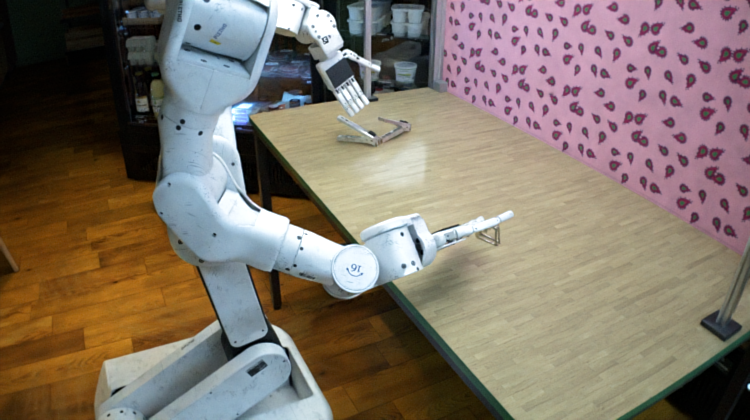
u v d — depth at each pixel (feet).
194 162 2.583
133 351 6.540
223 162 2.887
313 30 4.514
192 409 3.972
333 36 4.634
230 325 3.952
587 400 2.603
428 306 3.266
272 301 7.299
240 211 2.808
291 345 4.993
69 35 18.688
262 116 6.044
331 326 7.052
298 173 4.805
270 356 4.081
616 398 2.603
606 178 4.766
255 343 4.136
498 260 3.677
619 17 4.248
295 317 7.195
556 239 3.900
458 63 6.484
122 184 10.491
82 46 19.098
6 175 10.897
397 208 4.282
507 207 4.302
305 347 6.709
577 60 4.797
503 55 5.715
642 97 4.244
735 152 3.575
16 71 18.763
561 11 4.818
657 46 3.986
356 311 7.314
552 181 4.702
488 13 5.763
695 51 3.686
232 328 3.972
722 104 3.588
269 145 5.505
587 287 3.408
